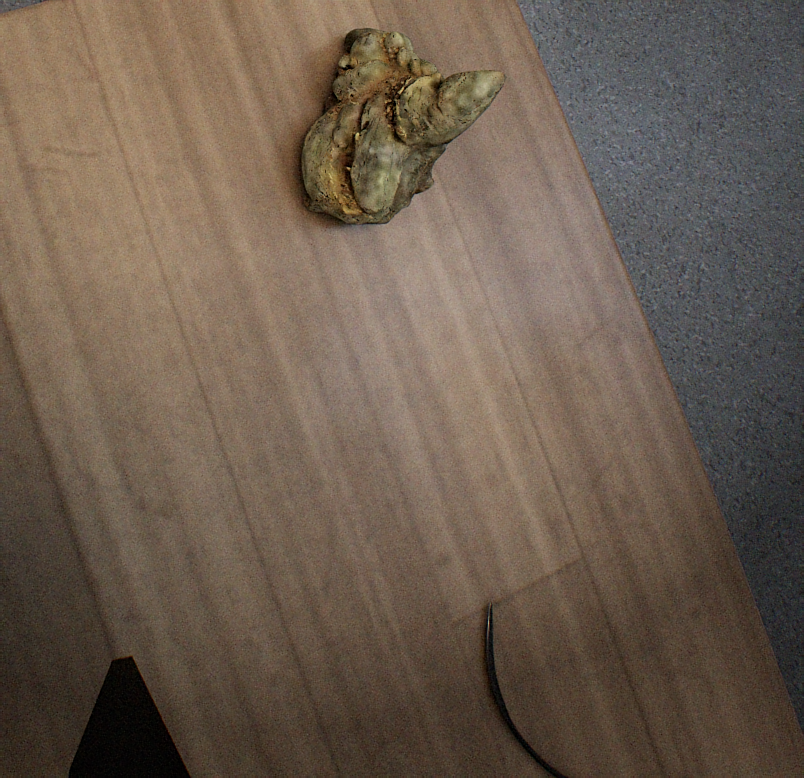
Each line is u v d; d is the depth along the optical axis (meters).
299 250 0.253
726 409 1.190
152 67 0.259
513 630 0.237
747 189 1.282
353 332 0.250
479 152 0.270
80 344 0.236
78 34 0.257
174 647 0.221
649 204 1.246
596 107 1.269
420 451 0.245
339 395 0.245
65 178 0.246
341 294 0.252
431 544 0.239
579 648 0.238
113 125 0.252
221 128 0.258
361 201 0.236
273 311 0.247
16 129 0.247
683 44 1.323
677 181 1.264
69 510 0.225
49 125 0.249
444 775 0.224
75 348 0.235
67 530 0.223
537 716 0.232
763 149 1.304
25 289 0.237
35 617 0.217
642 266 1.221
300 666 0.225
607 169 1.248
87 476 0.228
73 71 0.254
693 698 0.240
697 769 0.235
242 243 0.251
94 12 0.260
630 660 0.240
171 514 0.229
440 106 0.231
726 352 1.211
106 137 0.251
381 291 0.254
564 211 0.271
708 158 1.282
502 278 0.262
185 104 0.258
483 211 0.266
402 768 0.222
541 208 0.270
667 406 0.261
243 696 0.220
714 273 1.238
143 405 0.235
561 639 0.238
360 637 0.229
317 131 0.249
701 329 1.213
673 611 0.246
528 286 0.263
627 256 1.220
